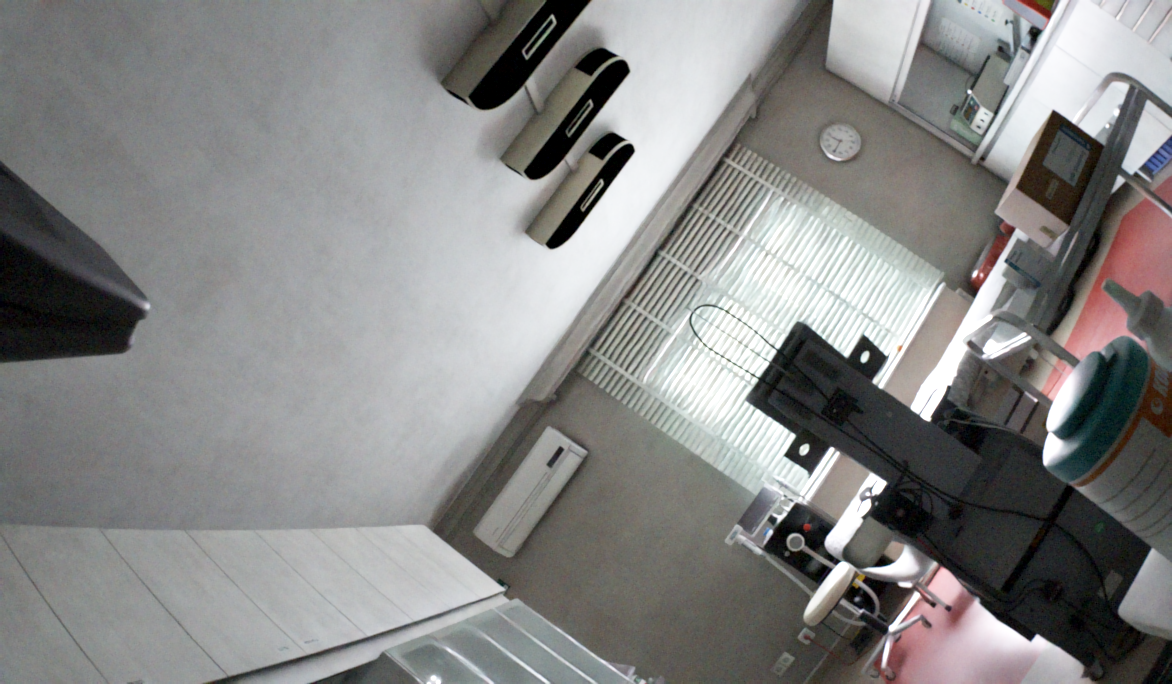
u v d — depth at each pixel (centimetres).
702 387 503.1
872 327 492.2
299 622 203.3
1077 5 307.0
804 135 532.4
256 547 228.4
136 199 168.2
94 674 117.9
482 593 340.7
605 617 491.8
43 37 119.9
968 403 282.7
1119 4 283.5
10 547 129.3
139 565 167.3
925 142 516.6
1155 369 39.9
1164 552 40.3
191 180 181.7
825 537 429.0
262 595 202.4
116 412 199.4
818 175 525.2
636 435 512.2
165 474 235.0
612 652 486.3
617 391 520.0
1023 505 178.4
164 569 175.1
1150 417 38.4
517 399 505.1
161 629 150.4
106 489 210.3
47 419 174.4
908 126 520.9
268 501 306.1
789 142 533.2
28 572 127.8
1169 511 38.1
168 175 173.6
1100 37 313.0
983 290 321.6
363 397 330.0
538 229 372.6
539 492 496.8
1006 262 186.5
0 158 125.6
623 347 525.0
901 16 422.3
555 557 505.1
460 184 299.4
